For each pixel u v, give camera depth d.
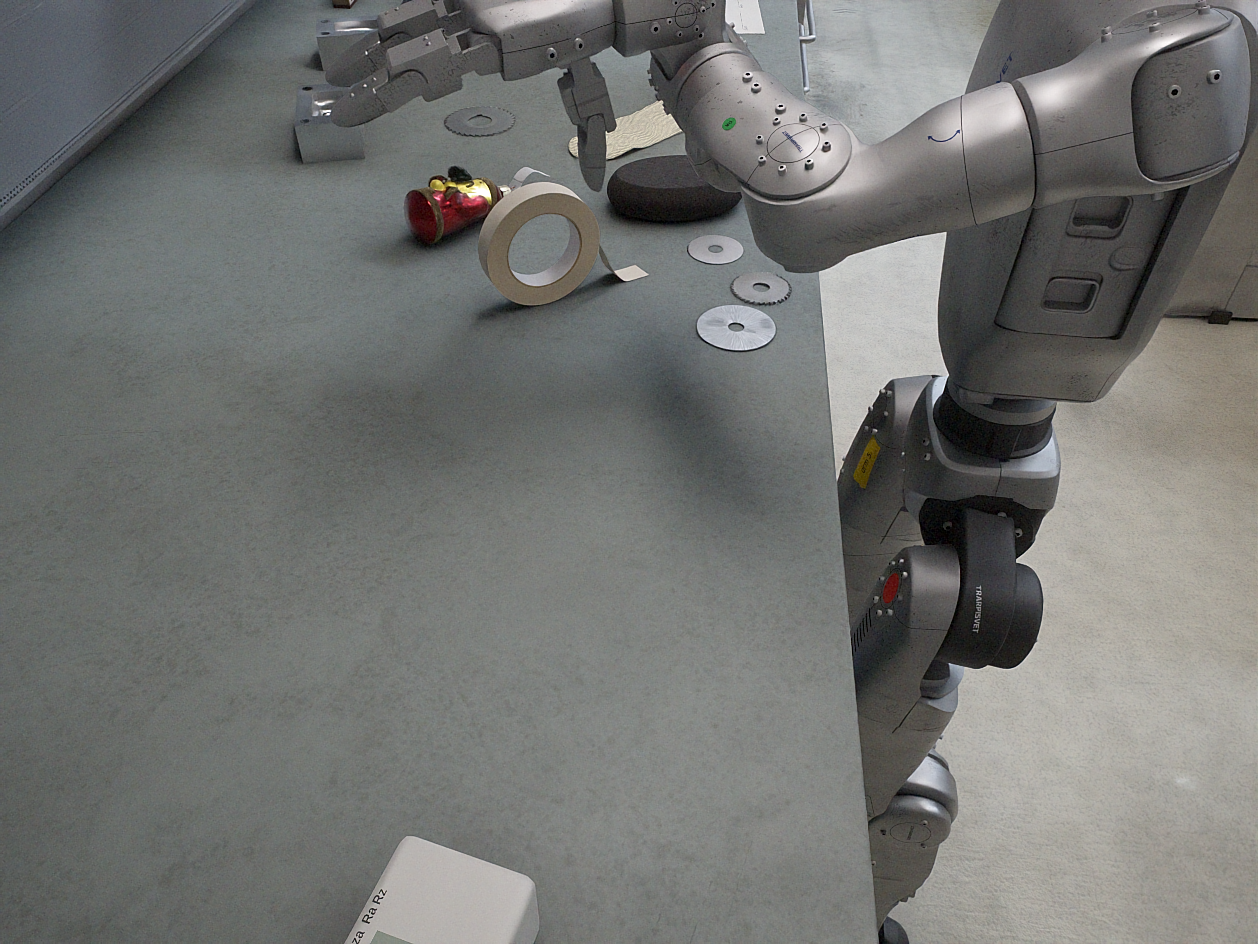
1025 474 0.799
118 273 0.847
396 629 0.571
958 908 1.310
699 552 0.616
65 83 0.938
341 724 0.524
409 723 0.525
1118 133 0.496
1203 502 1.872
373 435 0.696
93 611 0.580
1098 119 0.495
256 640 0.564
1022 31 0.614
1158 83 0.490
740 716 0.529
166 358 0.759
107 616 0.577
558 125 1.073
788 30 1.286
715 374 0.750
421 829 0.482
